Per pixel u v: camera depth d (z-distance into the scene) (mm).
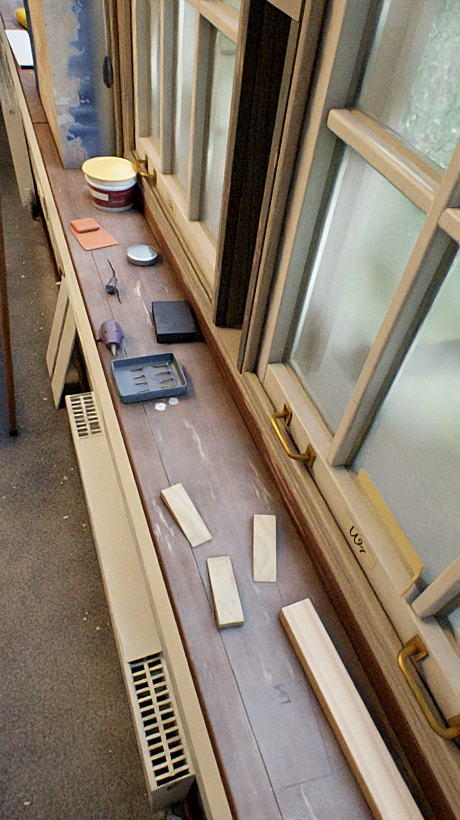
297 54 525
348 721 578
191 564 704
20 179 3160
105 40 1168
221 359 940
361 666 642
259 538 730
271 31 621
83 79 1275
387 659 594
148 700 1113
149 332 1010
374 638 610
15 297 2859
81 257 1147
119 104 1319
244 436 865
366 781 542
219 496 781
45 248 3195
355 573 637
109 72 1208
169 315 1013
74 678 1651
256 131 705
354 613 642
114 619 1116
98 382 1144
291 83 550
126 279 1114
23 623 1741
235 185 758
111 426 1066
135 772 1507
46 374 2507
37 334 2685
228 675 616
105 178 1218
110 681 1658
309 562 727
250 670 623
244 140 713
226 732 577
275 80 664
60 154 1438
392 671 586
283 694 610
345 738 566
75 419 1465
